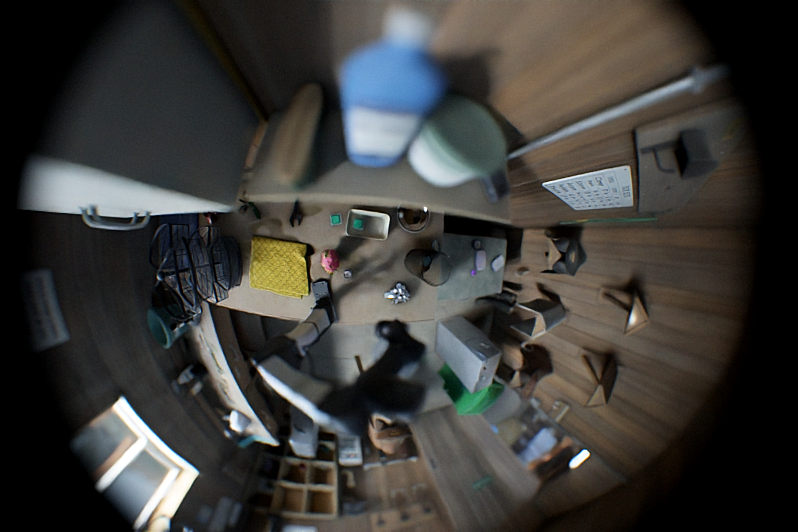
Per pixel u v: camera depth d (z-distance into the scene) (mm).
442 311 1826
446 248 1183
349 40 100
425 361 1837
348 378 1621
